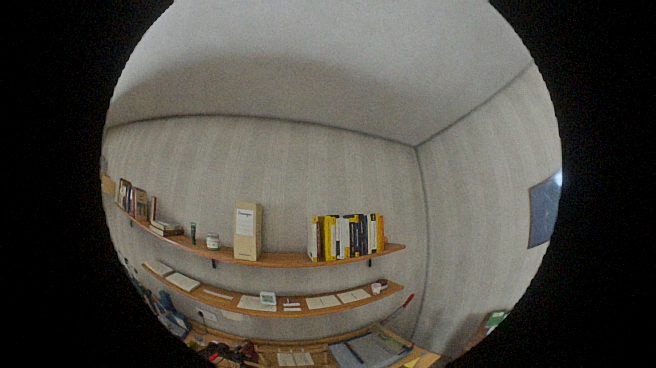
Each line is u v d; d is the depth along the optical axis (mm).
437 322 448
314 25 355
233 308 306
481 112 603
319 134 1002
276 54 471
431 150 1143
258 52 439
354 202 914
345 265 748
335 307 474
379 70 572
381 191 1015
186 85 444
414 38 358
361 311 637
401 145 1277
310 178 873
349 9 282
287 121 954
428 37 327
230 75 517
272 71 561
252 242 479
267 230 686
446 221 889
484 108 567
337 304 502
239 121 830
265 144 846
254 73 549
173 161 560
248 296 459
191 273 386
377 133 1142
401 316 669
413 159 1276
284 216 746
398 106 816
